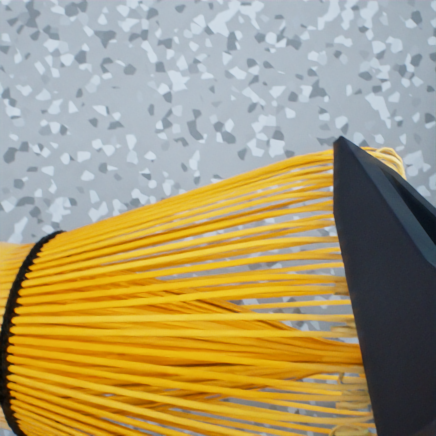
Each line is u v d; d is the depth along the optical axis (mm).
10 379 153
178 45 243
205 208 148
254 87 245
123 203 249
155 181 248
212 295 137
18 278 155
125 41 243
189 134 246
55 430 153
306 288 132
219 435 180
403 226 109
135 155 247
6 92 244
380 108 246
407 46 244
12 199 248
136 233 151
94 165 247
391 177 135
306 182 142
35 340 150
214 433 180
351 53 244
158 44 243
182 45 243
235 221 143
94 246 153
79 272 151
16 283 155
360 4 242
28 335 156
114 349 143
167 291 166
